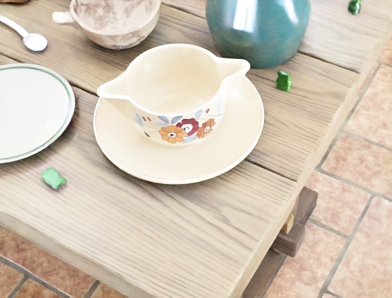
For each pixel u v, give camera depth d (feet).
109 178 2.380
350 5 2.901
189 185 2.345
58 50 2.838
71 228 2.248
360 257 4.953
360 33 2.831
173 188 2.339
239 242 2.186
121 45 2.720
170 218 2.258
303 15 2.564
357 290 4.780
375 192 5.338
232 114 2.515
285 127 2.503
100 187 2.355
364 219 5.168
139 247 2.189
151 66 2.467
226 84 2.319
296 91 2.623
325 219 5.183
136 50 2.818
